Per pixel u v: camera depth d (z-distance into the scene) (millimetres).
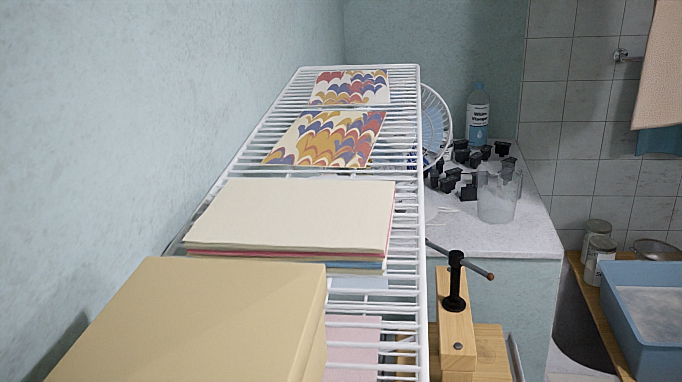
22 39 346
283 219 528
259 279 356
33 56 356
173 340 308
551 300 1445
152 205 520
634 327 1561
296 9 1152
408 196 620
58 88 381
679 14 1092
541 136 2024
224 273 364
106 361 296
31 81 354
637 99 1155
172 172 563
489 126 2035
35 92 358
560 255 1367
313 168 1357
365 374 727
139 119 495
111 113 449
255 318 321
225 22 719
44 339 368
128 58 475
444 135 1857
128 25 475
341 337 793
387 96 949
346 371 733
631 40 1835
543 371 1559
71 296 397
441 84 1985
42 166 365
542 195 2132
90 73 419
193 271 368
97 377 286
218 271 366
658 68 1137
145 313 331
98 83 430
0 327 328
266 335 308
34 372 358
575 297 2215
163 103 542
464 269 1309
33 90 356
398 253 1421
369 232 498
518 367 1322
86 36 414
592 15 1815
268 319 320
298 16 1173
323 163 709
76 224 403
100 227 434
